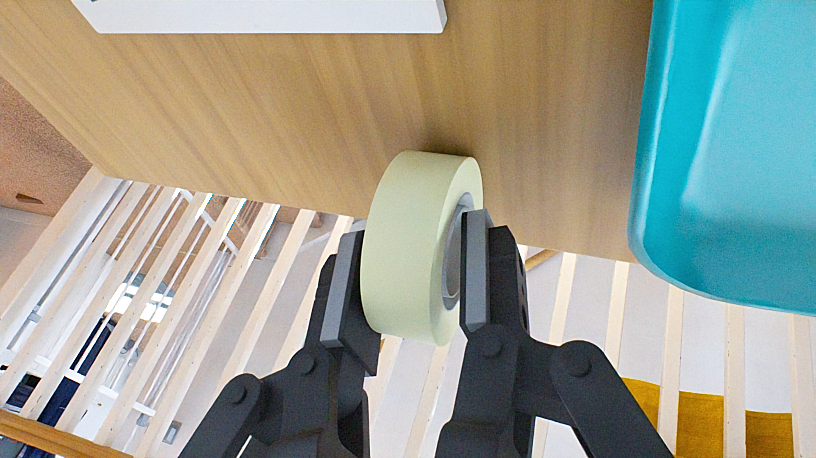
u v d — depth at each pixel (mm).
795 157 126
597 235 185
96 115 220
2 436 4247
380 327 154
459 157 157
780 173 132
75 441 1240
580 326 2152
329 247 1421
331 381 133
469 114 155
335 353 143
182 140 216
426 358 2196
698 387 1949
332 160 196
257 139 199
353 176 200
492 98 147
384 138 176
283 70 163
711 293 153
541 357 123
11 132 2260
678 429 1104
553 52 129
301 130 186
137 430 2250
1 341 1477
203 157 222
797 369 1057
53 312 1468
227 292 1401
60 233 1600
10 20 183
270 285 1389
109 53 182
